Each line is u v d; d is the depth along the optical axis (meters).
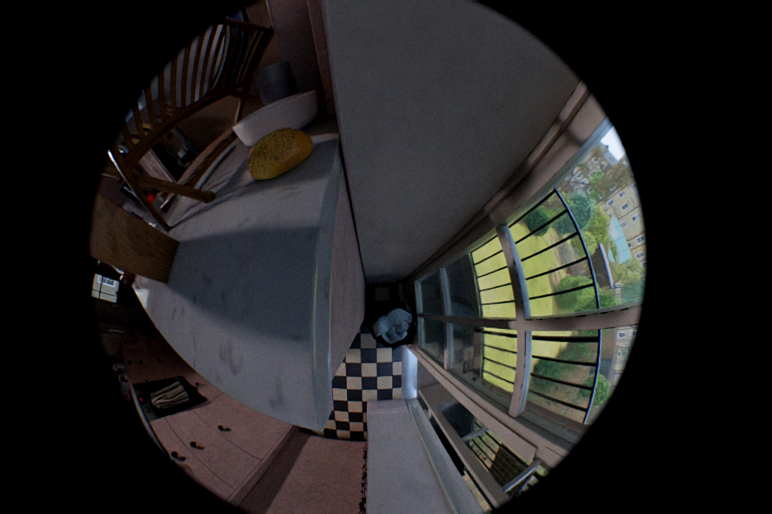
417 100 0.071
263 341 0.060
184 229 0.100
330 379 0.074
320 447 0.393
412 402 0.616
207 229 0.092
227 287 0.071
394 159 0.139
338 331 0.114
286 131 0.084
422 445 0.257
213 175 0.144
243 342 0.058
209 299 0.067
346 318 0.158
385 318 0.561
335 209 0.121
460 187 0.170
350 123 0.097
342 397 0.684
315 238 0.081
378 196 0.202
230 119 0.201
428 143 0.114
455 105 0.067
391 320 0.545
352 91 0.066
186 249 0.086
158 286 0.068
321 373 0.062
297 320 0.064
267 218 0.089
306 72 0.130
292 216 0.088
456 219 0.252
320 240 0.082
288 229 0.084
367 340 0.834
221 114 0.164
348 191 0.206
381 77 0.054
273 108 0.089
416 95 0.067
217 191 0.117
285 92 0.129
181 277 0.074
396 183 0.176
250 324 0.063
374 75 0.053
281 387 0.050
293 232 0.083
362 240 0.346
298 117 0.121
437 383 0.691
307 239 0.081
